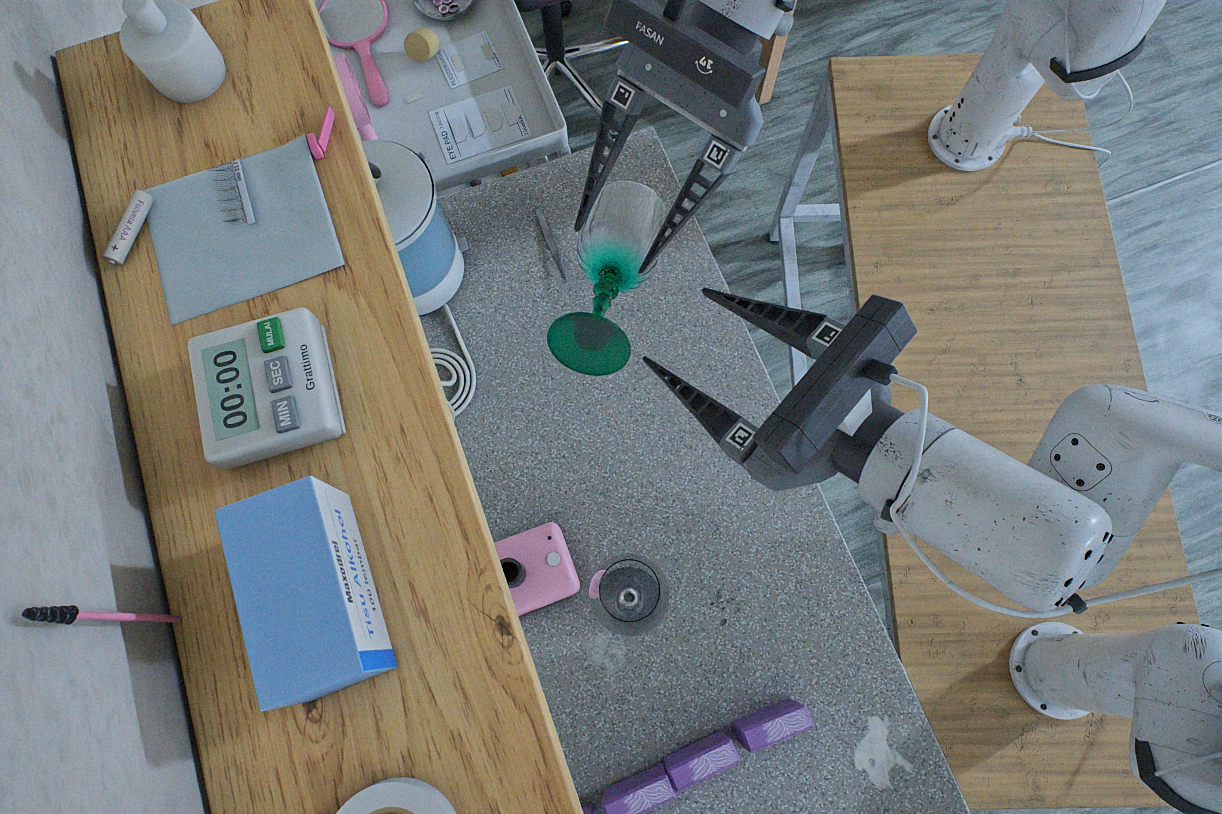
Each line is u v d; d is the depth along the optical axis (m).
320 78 0.465
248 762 0.359
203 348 0.392
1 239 0.360
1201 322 1.839
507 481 0.973
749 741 0.808
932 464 0.481
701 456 0.977
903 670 0.900
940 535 0.478
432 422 0.403
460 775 0.355
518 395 1.005
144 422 0.406
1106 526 0.438
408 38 1.167
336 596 0.330
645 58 0.651
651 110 2.039
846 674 0.900
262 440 0.377
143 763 0.326
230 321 0.422
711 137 0.656
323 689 0.328
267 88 0.464
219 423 0.380
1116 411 0.467
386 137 1.174
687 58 0.569
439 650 0.371
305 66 0.468
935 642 1.066
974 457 0.474
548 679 0.906
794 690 0.896
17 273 0.363
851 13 2.113
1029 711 1.038
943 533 0.475
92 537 0.347
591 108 1.940
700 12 0.615
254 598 0.330
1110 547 0.487
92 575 0.337
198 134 0.456
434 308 1.026
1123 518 0.478
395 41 1.224
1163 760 0.749
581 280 1.049
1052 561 0.430
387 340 0.416
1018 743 1.027
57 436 0.348
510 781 0.354
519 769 0.355
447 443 0.400
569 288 1.046
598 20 2.125
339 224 0.437
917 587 1.087
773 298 1.880
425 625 0.374
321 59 0.469
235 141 0.454
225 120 0.458
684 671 0.905
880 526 0.542
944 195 1.260
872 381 0.491
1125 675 0.846
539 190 1.090
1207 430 0.455
